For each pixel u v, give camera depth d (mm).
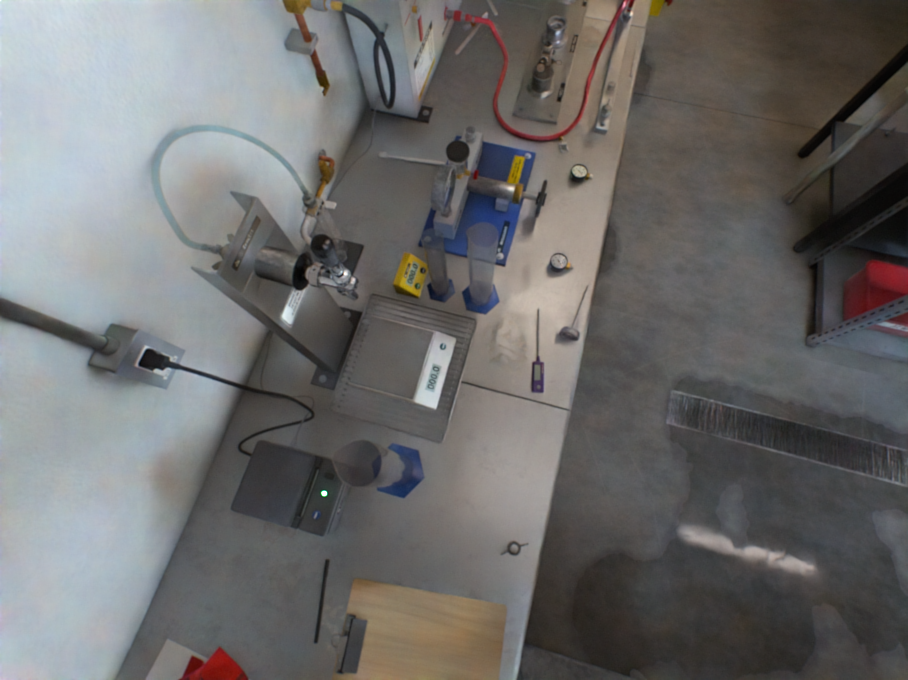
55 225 557
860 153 2055
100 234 616
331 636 903
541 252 1175
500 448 1018
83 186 578
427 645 895
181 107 693
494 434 1028
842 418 1924
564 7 1440
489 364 1080
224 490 992
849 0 2702
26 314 524
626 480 1848
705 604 1706
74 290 600
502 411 1045
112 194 618
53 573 685
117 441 734
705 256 2172
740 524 1793
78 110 551
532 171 1255
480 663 885
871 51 2576
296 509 877
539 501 982
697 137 2396
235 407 1047
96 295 633
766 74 2531
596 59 1356
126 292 679
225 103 779
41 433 608
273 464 896
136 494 806
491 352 1090
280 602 923
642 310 2084
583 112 1307
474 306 1119
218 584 934
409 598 921
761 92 2491
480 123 1309
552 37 1361
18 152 503
